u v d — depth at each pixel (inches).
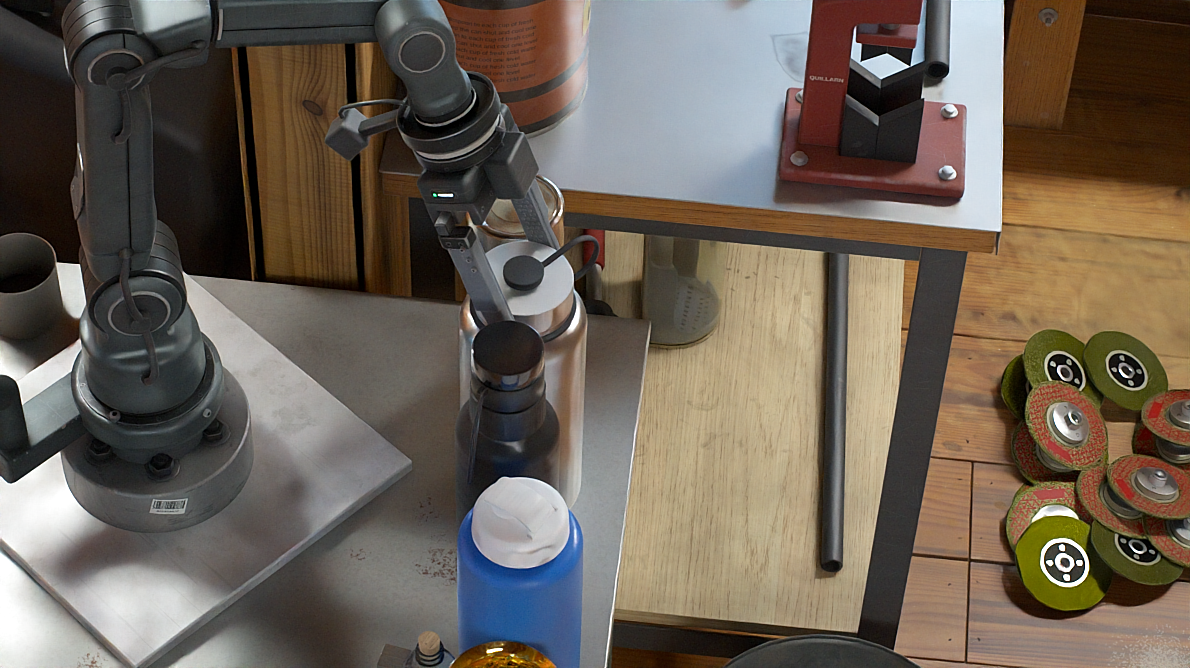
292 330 88.84
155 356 78.40
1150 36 144.47
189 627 80.68
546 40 87.37
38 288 86.89
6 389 78.55
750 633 119.11
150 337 78.09
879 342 116.61
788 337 116.66
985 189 89.30
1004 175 137.41
